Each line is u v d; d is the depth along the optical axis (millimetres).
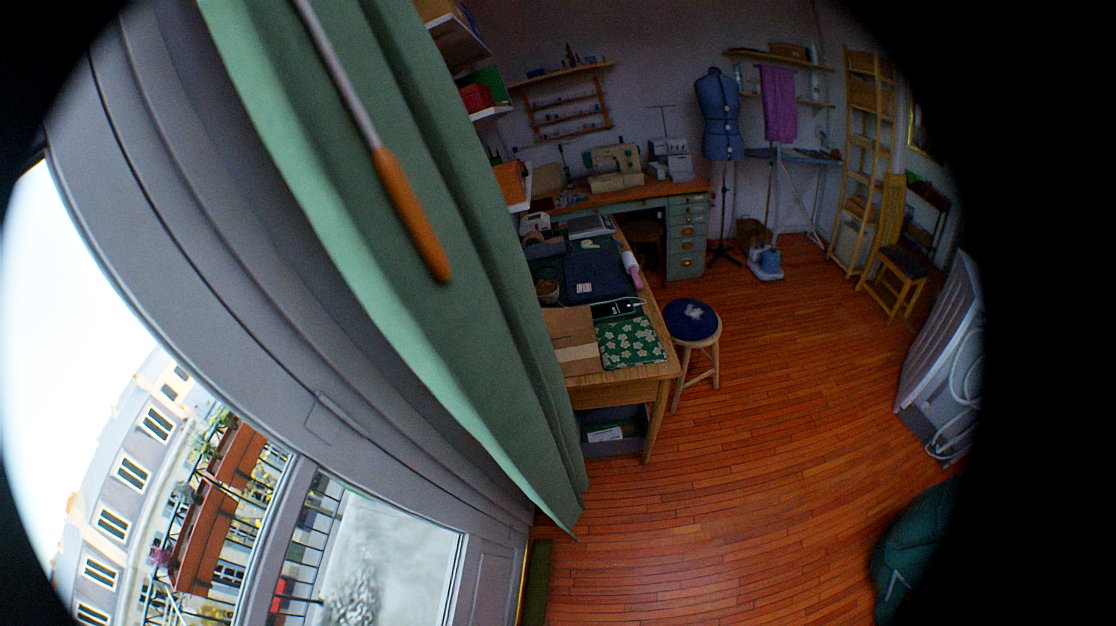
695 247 1626
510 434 404
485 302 286
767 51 696
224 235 219
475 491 730
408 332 205
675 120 1438
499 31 1218
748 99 1075
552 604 857
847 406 720
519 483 425
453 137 250
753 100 1060
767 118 814
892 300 728
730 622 491
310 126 136
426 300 244
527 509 1142
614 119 1573
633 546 917
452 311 262
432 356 216
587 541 1011
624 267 1019
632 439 1075
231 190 219
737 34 724
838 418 728
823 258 1328
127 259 122
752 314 1396
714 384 1212
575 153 1837
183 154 150
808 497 632
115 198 95
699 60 1024
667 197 1447
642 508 1016
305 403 328
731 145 1156
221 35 57
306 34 93
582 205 1588
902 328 596
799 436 825
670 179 1465
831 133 821
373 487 409
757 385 1113
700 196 1366
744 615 478
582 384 742
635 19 953
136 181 114
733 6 555
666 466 1097
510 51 1328
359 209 185
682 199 1420
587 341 821
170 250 168
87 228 72
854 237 919
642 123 1537
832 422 741
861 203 741
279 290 291
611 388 752
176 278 178
